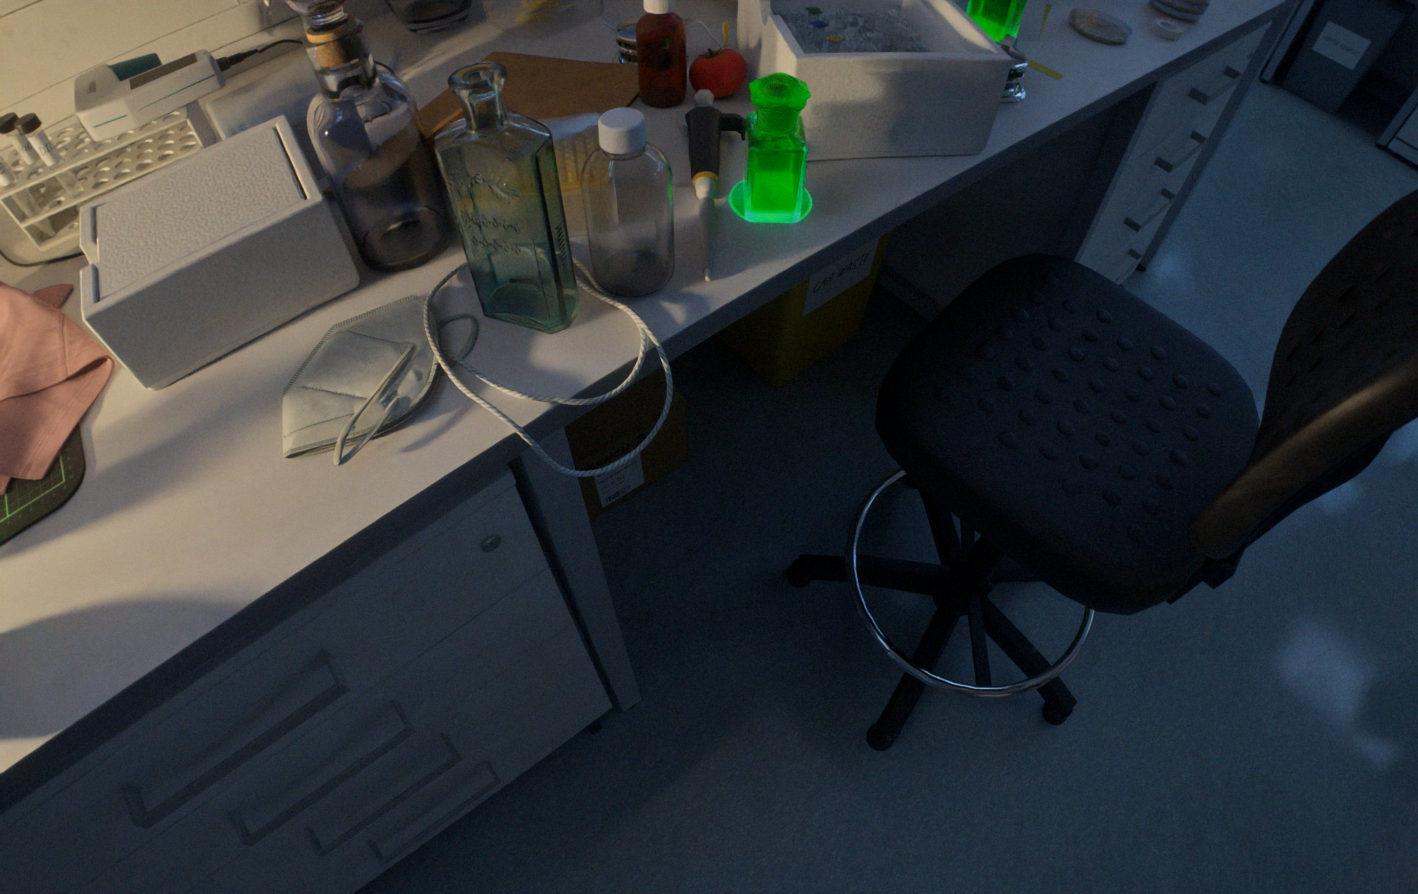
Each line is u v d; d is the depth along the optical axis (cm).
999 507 70.4
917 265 162.2
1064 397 79.0
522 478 58.0
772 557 138.9
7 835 38.4
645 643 129.0
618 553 139.2
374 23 83.1
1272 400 68.4
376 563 48.9
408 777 78.7
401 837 91.4
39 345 48.1
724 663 127.0
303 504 42.1
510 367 48.3
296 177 51.4
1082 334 84.3
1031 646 117.5
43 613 37.1
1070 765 114.7
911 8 66.8
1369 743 112.8
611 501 142.6
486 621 66.1
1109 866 104.4
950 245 150.4
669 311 51.2
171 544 40.2
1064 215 122.7
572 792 113.6
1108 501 70.5
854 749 117.9
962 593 119.9
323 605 47.7
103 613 37.3
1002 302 86.9
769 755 117.5
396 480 43.2
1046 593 133.8
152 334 44.0
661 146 63.4
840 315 156.6
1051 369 81.2
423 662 63.1
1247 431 75.6
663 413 51.1
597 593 78.1
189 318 45.2
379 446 44.6
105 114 54.4
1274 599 131.3
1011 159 67.4
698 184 57.5
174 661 36.4
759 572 137.1
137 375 45.2
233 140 51.5
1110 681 123.2
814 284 137.8
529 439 45.4
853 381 163.5
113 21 63.5
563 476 58.1
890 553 139.2
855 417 157.8
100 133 55.4
